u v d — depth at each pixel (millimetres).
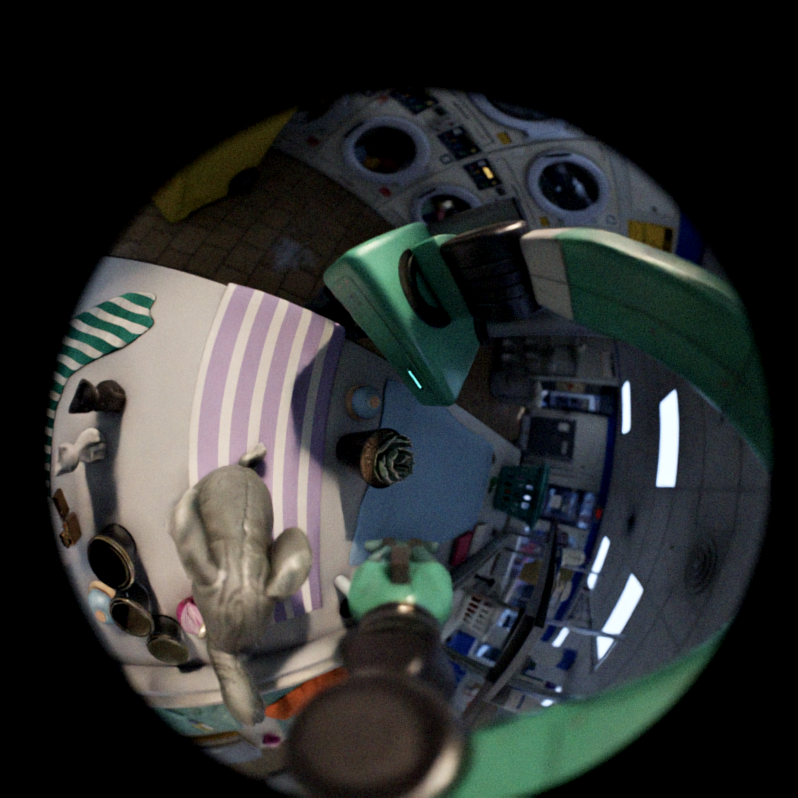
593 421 4673
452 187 763
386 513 540
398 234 195
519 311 194
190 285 137
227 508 173
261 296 229
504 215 168
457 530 902
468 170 581
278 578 152
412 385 345
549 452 4803
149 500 148
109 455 90
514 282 166
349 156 474
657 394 1702
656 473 1675
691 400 865
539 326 312
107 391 65
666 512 1232
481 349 2918
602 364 2425
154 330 118
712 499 492
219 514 162
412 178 716
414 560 210
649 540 1463
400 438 365
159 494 163
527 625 303
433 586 155
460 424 765
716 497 445
